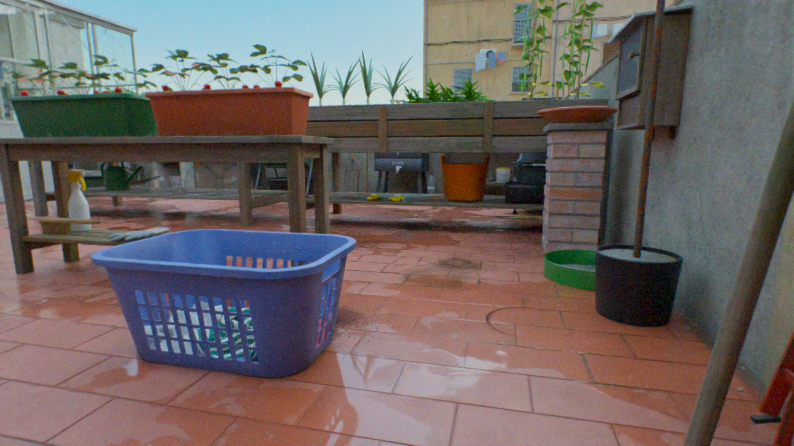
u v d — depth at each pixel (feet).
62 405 2.776
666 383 3.053
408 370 3.229
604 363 3.342
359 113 8.493
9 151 5.492
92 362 3.343
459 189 8.986
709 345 3.658
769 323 3.034
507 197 8.676
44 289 5.122
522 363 3.340
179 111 4.941
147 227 9.357
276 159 4.631
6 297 4.836
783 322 2.876
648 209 5.603
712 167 3.938
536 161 11.079
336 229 9.147
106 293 4.977
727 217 3.650
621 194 6.882
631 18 4.674
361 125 8.523
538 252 7.086
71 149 5.255
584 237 6.662
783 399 1.946
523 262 6.417
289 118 4.672
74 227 6.001
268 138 4.511
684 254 4.457
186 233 4.144
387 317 4.270
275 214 11.359
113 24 17.308
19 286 5.232
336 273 3.469
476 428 2.551
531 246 7.516
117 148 5.093
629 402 2.822
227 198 9.749
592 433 2.507
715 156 3.894
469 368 3.269
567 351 3.551
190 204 13.495
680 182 4.636
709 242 3.937
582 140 6.455
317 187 5.237
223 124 4.855
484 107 7.877
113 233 5.936
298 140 4.435
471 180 8.902
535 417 2.658
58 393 2.915
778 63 3.056
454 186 9.025
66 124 5.366
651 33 4.638
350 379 3.100
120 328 3.990
